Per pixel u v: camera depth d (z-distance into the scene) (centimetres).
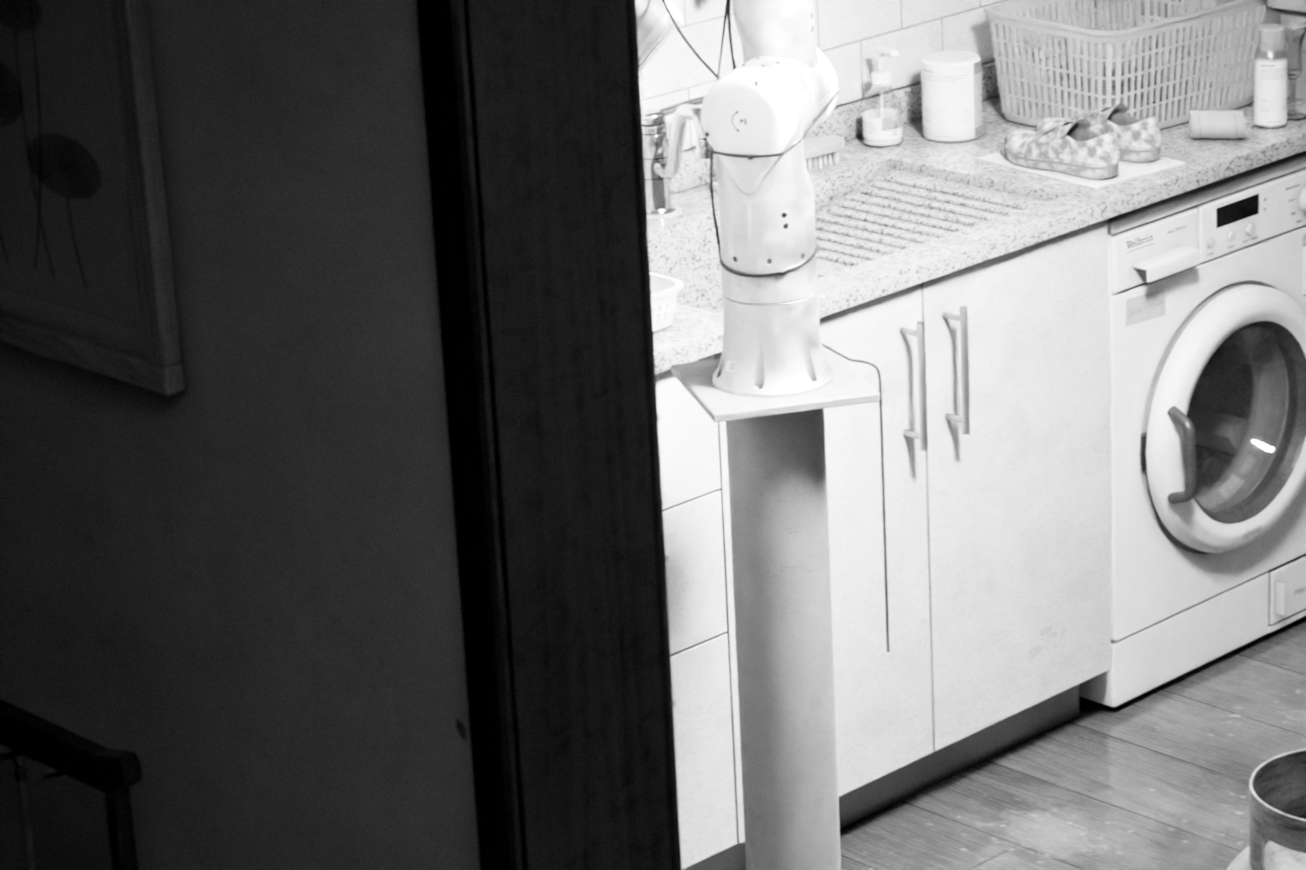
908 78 598.7
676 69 560.6
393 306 280.3
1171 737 574.9
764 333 457.4
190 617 314.5
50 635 333.3
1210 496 597.8
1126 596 578.8
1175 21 578.8
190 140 294.9
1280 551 606.5
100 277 308.4
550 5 269.3
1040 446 551.9
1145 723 580.7
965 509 542.4
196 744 319.4
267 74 284.5
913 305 524.2
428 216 274.0
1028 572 556.4
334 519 294.1
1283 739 571.9
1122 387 566.5
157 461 311.7
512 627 280.3
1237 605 601.4
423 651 289.8
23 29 307.0
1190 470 568.8
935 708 547.5
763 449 462.6
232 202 292.8
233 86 288.3
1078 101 581.4
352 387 287.3
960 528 542.6
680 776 510.5
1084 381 556.1
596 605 286.3
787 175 450.8
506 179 269.9
